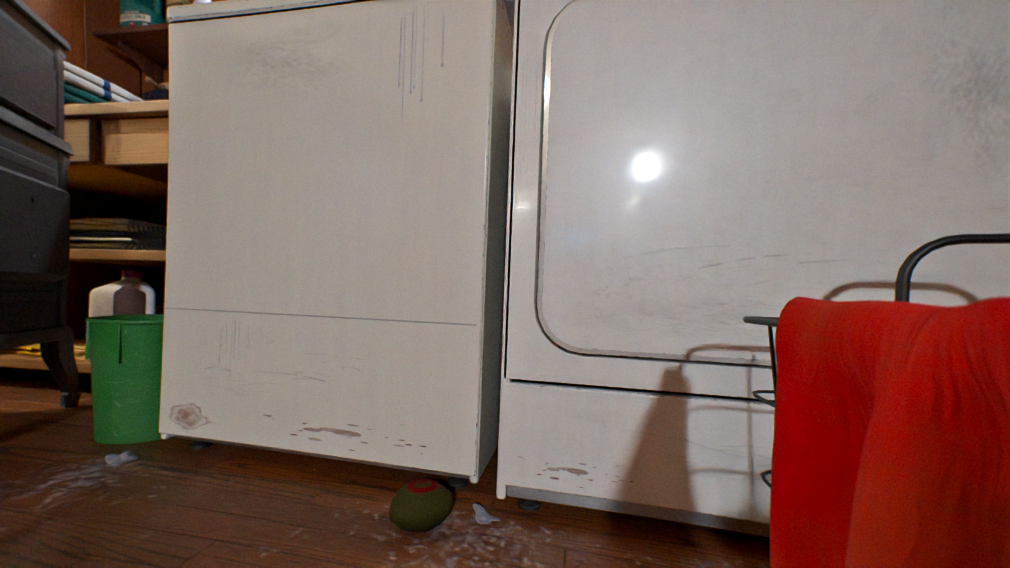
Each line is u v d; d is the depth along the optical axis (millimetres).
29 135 996
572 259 603
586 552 555
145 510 626
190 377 816
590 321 597
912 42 514
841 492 264
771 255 545
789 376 303
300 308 760
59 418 1038
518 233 634
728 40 558
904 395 195
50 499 659
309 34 758
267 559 518
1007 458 172
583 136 601
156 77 1809
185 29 820
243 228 789
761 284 547
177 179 825
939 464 182
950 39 507
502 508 662
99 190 1589
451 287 693
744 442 562
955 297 503
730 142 556
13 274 912
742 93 554
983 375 173
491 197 711
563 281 606
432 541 566
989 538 176
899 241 514
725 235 557
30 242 945
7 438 907
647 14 581
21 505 642
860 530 205
